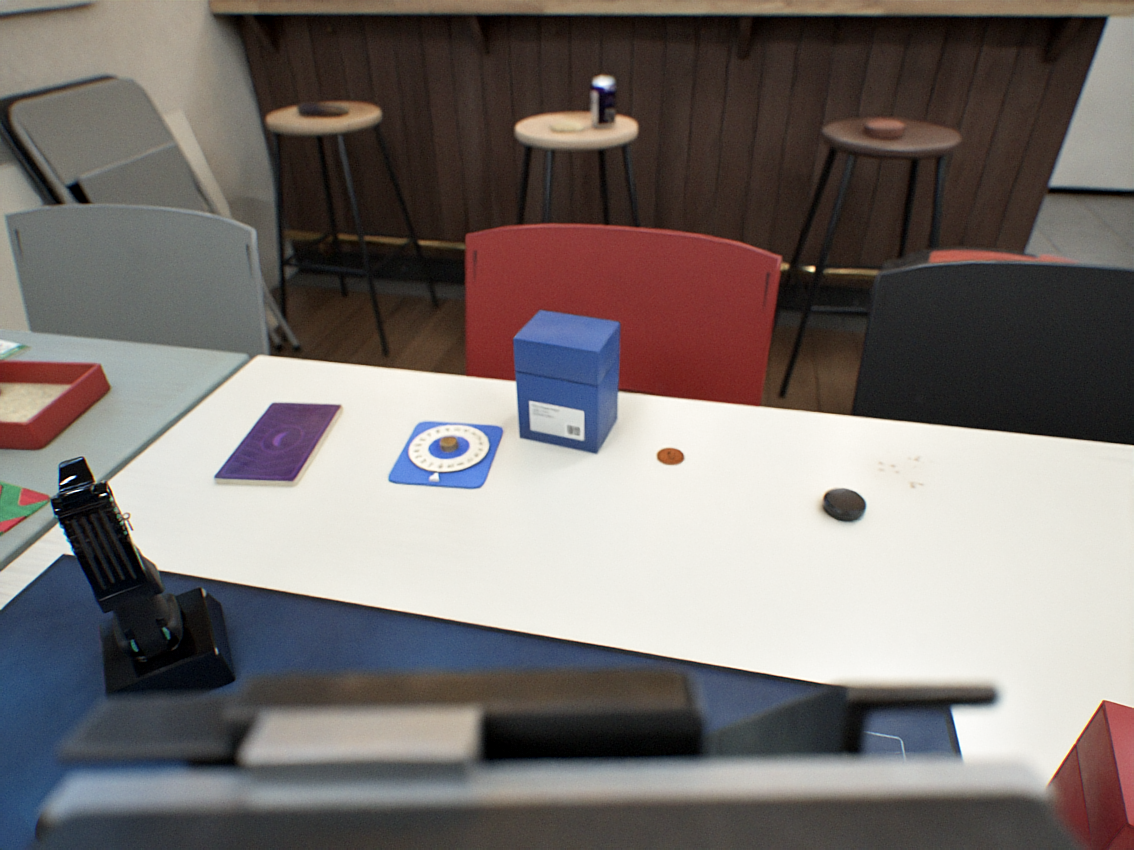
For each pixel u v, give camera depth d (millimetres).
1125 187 3512
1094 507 569
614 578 515
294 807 71
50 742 415
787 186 2347
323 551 542
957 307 836
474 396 718
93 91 1847
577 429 628
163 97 2183
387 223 2731
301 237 2714
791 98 2208
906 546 537
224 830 69
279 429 665
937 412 882
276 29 2421
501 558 533
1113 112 3355
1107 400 842
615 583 511
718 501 582
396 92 2451
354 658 459
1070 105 2060
